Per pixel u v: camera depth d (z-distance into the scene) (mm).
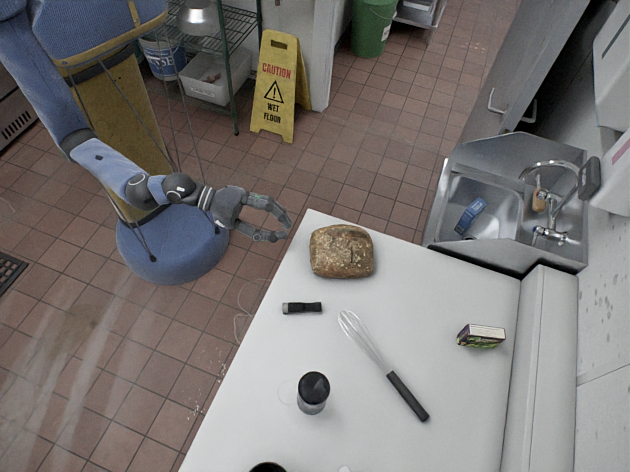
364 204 2381
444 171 1381
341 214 2332
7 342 1836
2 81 2273
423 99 2939
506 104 1362
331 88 2954
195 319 1945
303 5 2271
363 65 3128
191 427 1686
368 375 935
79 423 1671
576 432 803
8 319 1895
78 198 2300
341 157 2579
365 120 2782
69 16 1002
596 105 934
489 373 951
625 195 821
